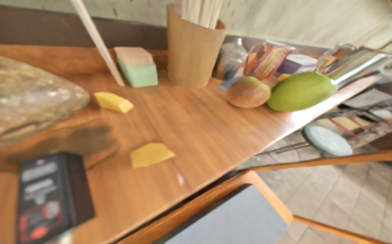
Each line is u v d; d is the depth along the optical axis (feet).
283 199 2.951
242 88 0.587
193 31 0.482
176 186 0.365
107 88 0.644
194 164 0.426
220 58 0.826
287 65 1.309
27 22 0.447
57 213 0.224
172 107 0.627
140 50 0.595
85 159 0.374
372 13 1.655
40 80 0.355
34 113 0.334
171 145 0.464
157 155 0.342
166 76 0.861
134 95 0.642
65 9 0.489
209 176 0.405
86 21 0.402
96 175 0.349
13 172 0.320
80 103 0.445
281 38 1.268
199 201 2.234
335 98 1.154
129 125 0.496
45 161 0.281
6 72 0.305
